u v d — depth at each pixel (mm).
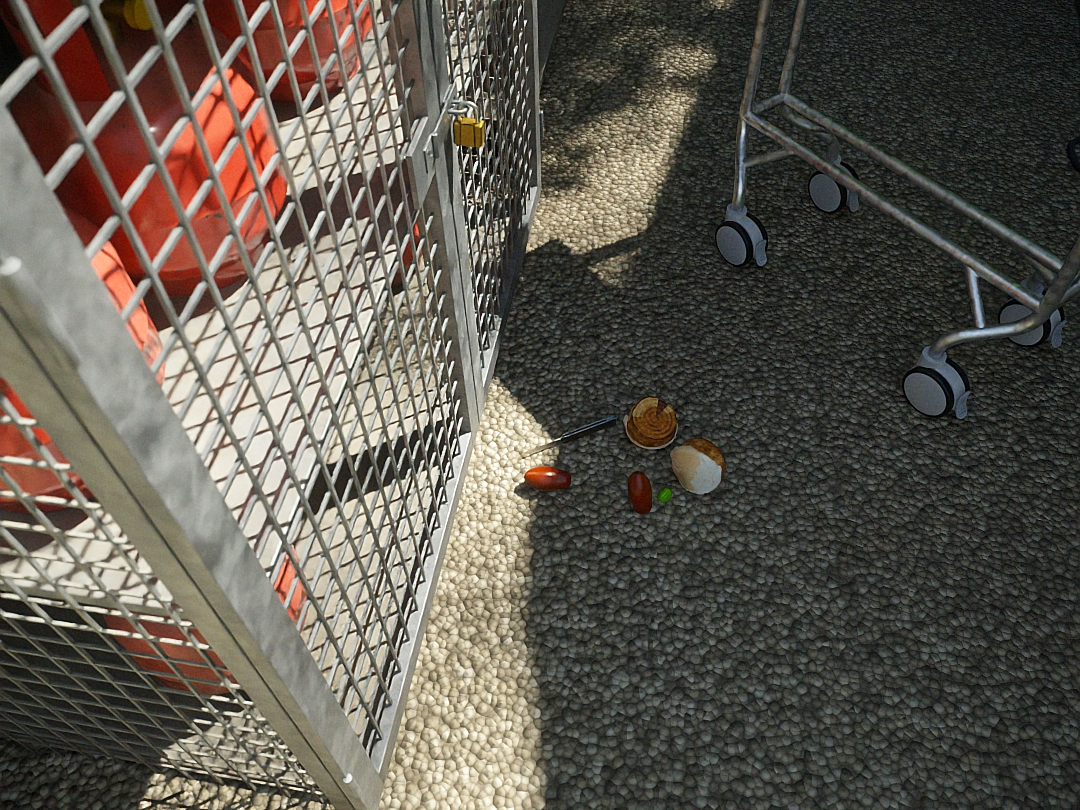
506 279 1839
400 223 1148
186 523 619
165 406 574
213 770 1301
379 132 1271
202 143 596
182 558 650
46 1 796
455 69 1242
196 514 631
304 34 737
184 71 906
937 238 1622
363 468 1626
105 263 794
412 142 1055
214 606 713
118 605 783
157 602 824
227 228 988
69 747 1272
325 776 1090
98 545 862
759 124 1853
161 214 935
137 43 914
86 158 882
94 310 490
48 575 761
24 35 832
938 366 1645
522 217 1959
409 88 1037
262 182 694
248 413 960
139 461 551
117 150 879
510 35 1578
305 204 1175
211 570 664
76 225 788
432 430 1347
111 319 506
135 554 856
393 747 1298
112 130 872
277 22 684
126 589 833
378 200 1177
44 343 456
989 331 1571
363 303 964
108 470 563
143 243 959
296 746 1004
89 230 803
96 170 494
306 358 1007
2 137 408
